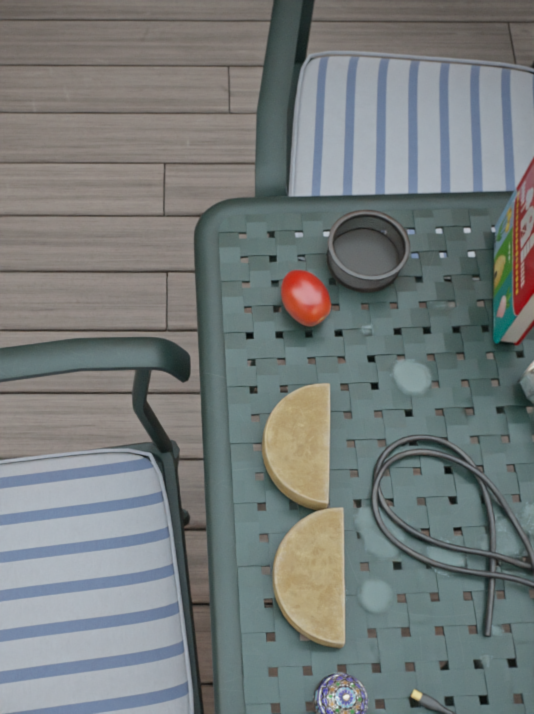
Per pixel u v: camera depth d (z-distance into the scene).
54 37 2.076
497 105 1.402
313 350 0.955
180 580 1.165
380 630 0.844
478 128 1.385
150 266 1.845
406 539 0.877
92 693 1.064
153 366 1.034
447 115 1.395
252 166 1.944
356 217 0.985
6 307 1.807
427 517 0.887
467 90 1.414
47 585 1.113
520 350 0.957
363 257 0.992
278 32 1.199
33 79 2.029
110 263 1.847
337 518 0.850
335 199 1.027
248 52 2.064
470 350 0.956
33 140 1.964
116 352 1.030
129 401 1.731
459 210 1.024
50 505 1.151
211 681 1.537
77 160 1.947
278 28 1.201
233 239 1.006
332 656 0.834
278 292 0.982
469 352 0.956
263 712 0.815
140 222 1.886
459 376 0.944
